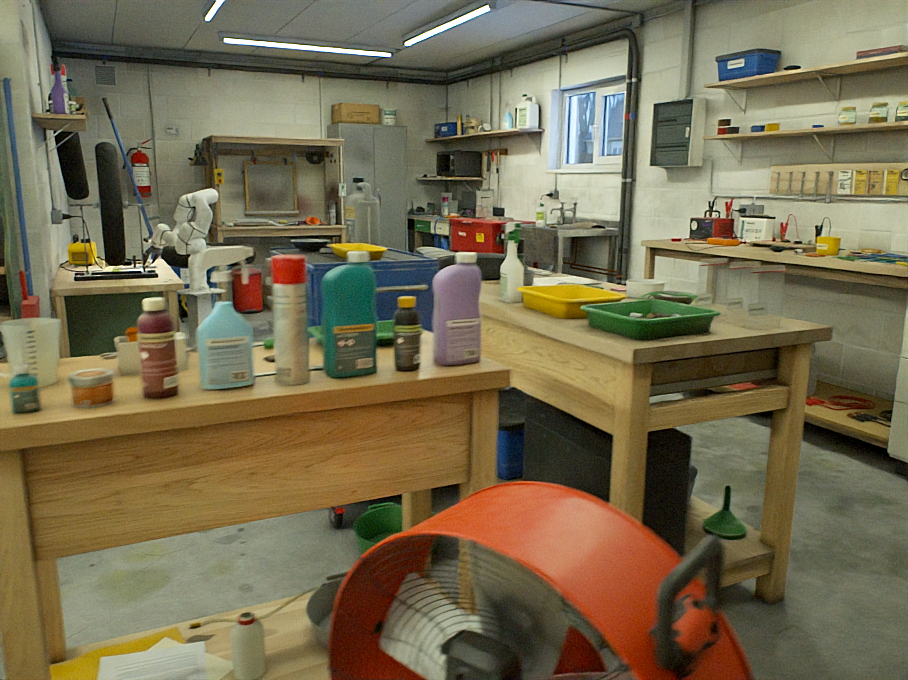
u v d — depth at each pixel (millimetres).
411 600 1282
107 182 3525
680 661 894
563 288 2396
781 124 4198
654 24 5062
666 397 4321
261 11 5243
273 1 4951
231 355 1358
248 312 6933
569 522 1053
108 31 5990
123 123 6724
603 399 1910
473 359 1576
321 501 1440
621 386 1822
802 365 2046
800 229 4143
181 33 6044
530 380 2235
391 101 7786
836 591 2259
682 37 4777
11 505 1190
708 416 1936
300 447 1400
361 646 1189
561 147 6395
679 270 5037
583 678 946
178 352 1495
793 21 4075
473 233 6470
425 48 6613
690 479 2483
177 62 6727
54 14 5397
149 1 4982
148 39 6312
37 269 3349
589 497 1125
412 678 1385
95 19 5551
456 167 7269
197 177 7086
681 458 2019
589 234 5463
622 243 5506
